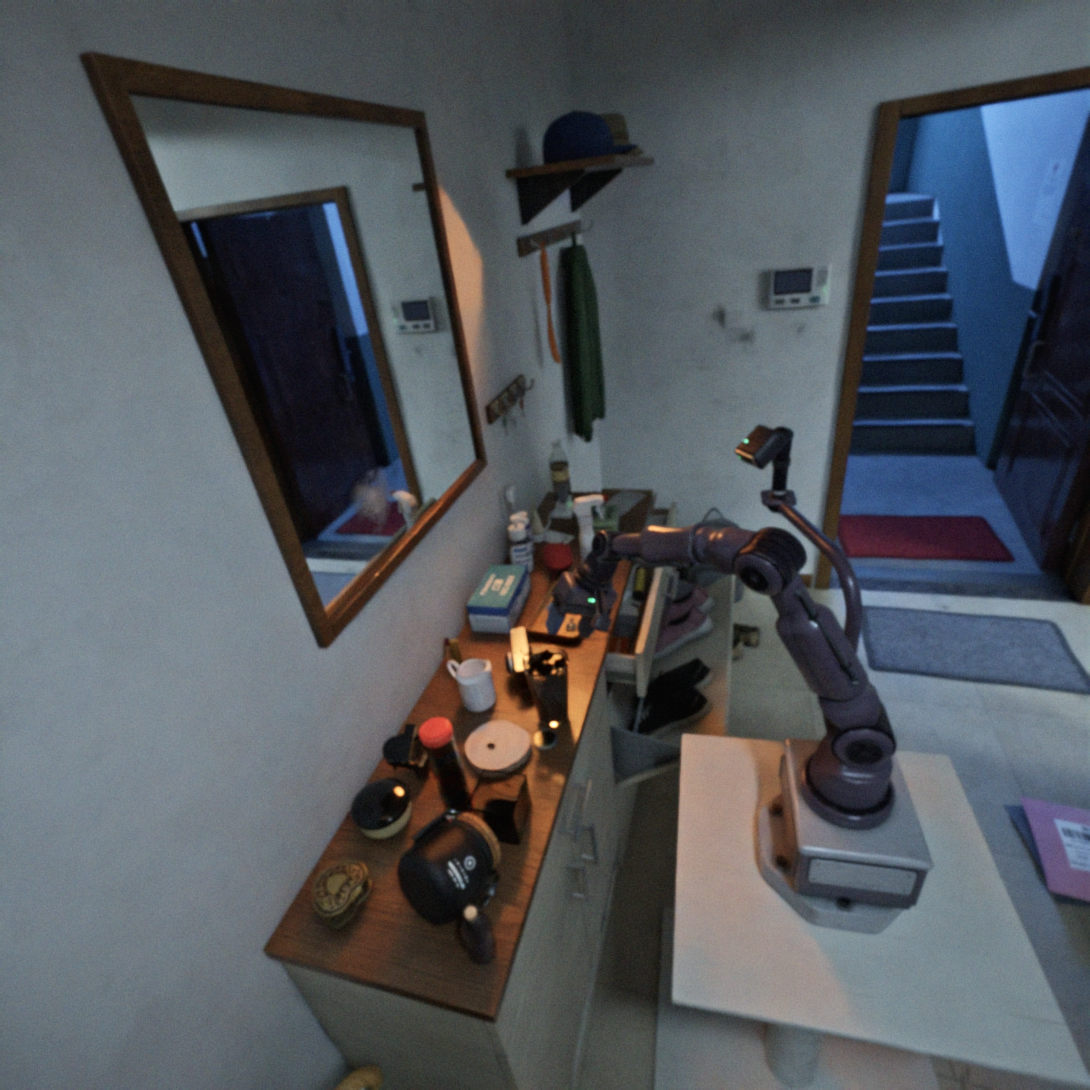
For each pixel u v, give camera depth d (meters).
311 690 0.975
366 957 0.850
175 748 0.737
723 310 2.428
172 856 0.741
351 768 1.090
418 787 1.091
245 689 0.841
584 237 2.425
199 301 0.719
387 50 1.092
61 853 0.617
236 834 0.837
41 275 0.574
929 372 4.422
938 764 1.146
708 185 2.221
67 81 0.591
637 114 2.167
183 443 0.728
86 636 0.629
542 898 1.005
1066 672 2.322
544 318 2.022
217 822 0.804
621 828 1.777
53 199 0.582
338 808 1.058
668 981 1.577
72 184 0.597
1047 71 1.846
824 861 0.862
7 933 0.576
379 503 1.122
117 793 0.669
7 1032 0.581
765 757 1.204
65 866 0.621
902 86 1.945
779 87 2.025
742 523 2.894
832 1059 1.407
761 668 2.537
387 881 0.944
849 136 2.042
